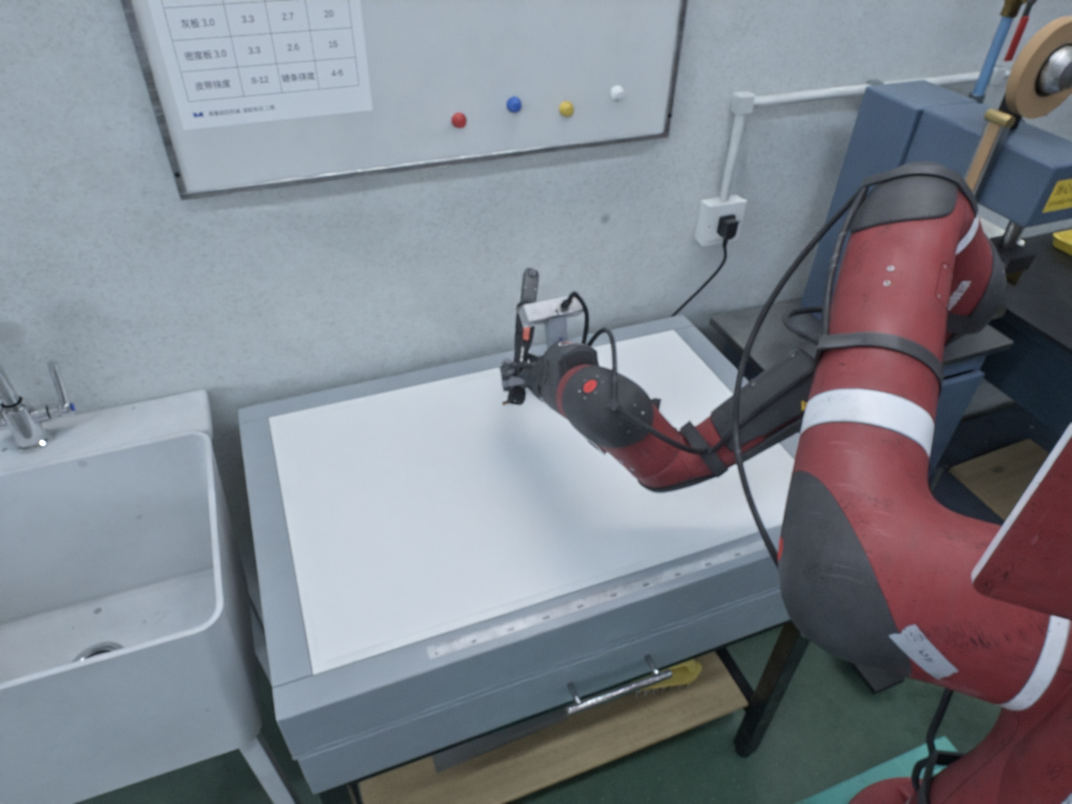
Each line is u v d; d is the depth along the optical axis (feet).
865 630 1.782
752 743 5.212
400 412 4.190
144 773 3.497
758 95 4.306
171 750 3.450
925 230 2.235
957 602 1.713
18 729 2.929
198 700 3.257
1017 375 5.602
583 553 3.445
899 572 1.759
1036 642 1.662
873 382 2.019
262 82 3.252
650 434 2.975
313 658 3.003
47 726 2.985
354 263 4.015
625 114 4.010
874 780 2.558
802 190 4.889
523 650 3.154
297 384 4.361
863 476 1.901
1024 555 1.487
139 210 3.438
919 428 1.981
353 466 3.851
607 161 4.206
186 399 4.039
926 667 1.771
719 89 4.185
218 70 3.160
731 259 5.037
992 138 3.598
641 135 4.109
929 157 4.033
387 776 4.631
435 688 3.080
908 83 4.345
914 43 4.487
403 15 3.298
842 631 1.813
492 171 3.981
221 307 3.887
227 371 4.134
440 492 3.723
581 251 4.529
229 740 3.582
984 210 5.712
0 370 3.451
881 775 2.571
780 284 2.594
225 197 3.548
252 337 4.062
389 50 3.367
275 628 3.105
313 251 3.885
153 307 3.750
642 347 4.732
